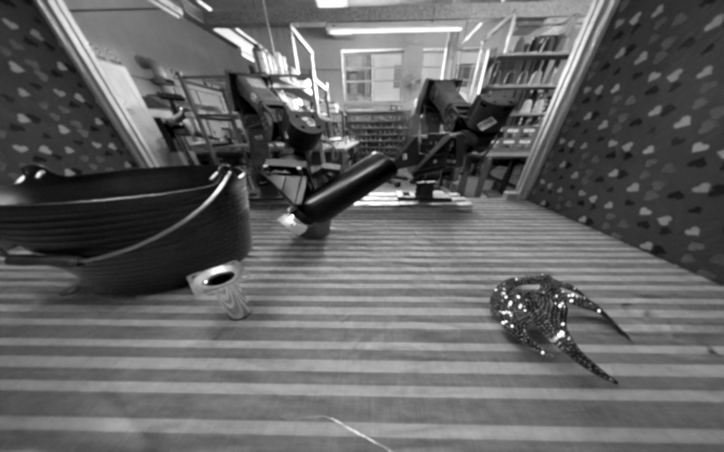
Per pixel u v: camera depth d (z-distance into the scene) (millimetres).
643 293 367
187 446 191
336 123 3590
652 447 189
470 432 199
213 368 255
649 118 484
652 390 230
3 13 515
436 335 294
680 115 435
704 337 288
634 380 239
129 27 3046
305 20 2477
